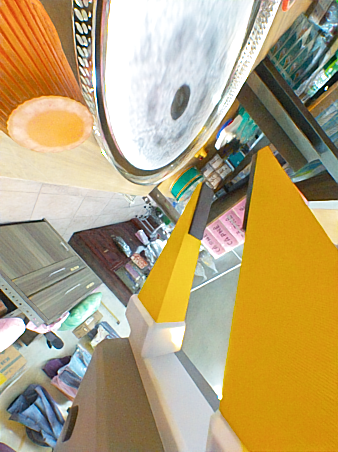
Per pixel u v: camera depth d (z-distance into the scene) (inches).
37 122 2.73
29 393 40.46
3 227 40.90
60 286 42.35
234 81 8.64
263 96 12.14
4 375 32.65
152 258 113.87
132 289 80.90
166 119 7.33
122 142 6.51
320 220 20.27
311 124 11.23
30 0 2.24
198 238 2.22
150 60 4.54
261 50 9.80
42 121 2.77
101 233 91.03
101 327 64.18
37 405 38.78
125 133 6.21
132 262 96.12
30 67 2.19
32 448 37.02
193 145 12.28
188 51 5.18
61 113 2.85
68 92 2.66
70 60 3.97
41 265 42.07
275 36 9.62
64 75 2.63
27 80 2.21
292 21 9.59
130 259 96.23
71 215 63.12
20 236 42.74
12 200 38.66
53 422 38.96
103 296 78.31
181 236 2.14
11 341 27.48
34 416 37.37
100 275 81.92
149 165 9.97
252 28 6.30
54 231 52.32
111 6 3.10
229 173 26.13
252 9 5.62
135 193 14.57
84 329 48.05
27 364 44.80
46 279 40.79
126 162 7.88
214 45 5.74
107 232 96.27
